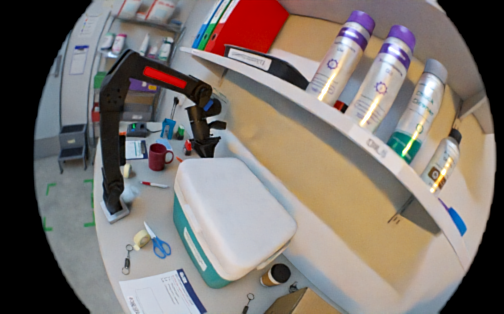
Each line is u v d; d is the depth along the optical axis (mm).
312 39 407
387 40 151
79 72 513
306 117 457
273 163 545
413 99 172
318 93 247
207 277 299
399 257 276
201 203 281
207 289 309
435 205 102
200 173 348
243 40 409
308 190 469
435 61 110
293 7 365
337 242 411
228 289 337
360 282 348
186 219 325
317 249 454
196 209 279
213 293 306
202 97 385
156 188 496
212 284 296
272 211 365
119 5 406
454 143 112
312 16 373
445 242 167
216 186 341
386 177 323
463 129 143
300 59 445
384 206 325
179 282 284
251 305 317
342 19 298
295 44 448
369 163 352
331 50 222
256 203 362
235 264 216
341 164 402
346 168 393
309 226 471
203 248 274
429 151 237
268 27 420
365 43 193
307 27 408
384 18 176
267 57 274
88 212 647
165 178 560
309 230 472
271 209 369
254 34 414
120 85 171
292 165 499
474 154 113
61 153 529
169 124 732
